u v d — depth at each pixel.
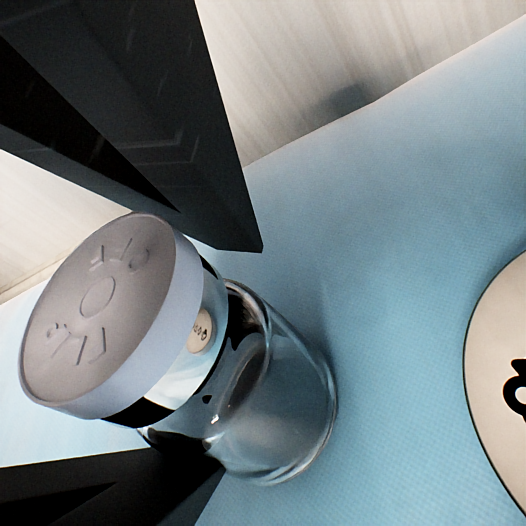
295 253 0.110
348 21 0.172
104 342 0.051
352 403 0.080
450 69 0.129
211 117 0.055
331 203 0.115
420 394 0.075
